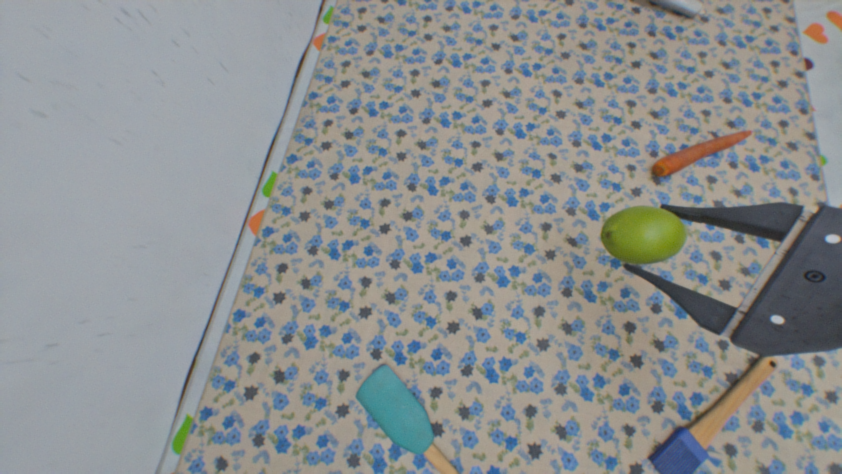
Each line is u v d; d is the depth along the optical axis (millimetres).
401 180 392
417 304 350
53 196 197
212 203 327
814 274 172
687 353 335
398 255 366
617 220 247
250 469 307
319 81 434
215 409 322
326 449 312
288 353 337
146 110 245
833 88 428
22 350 194
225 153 333
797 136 407
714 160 396
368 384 317
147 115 246
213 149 316
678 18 461
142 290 265
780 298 178
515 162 396
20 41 172
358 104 423
